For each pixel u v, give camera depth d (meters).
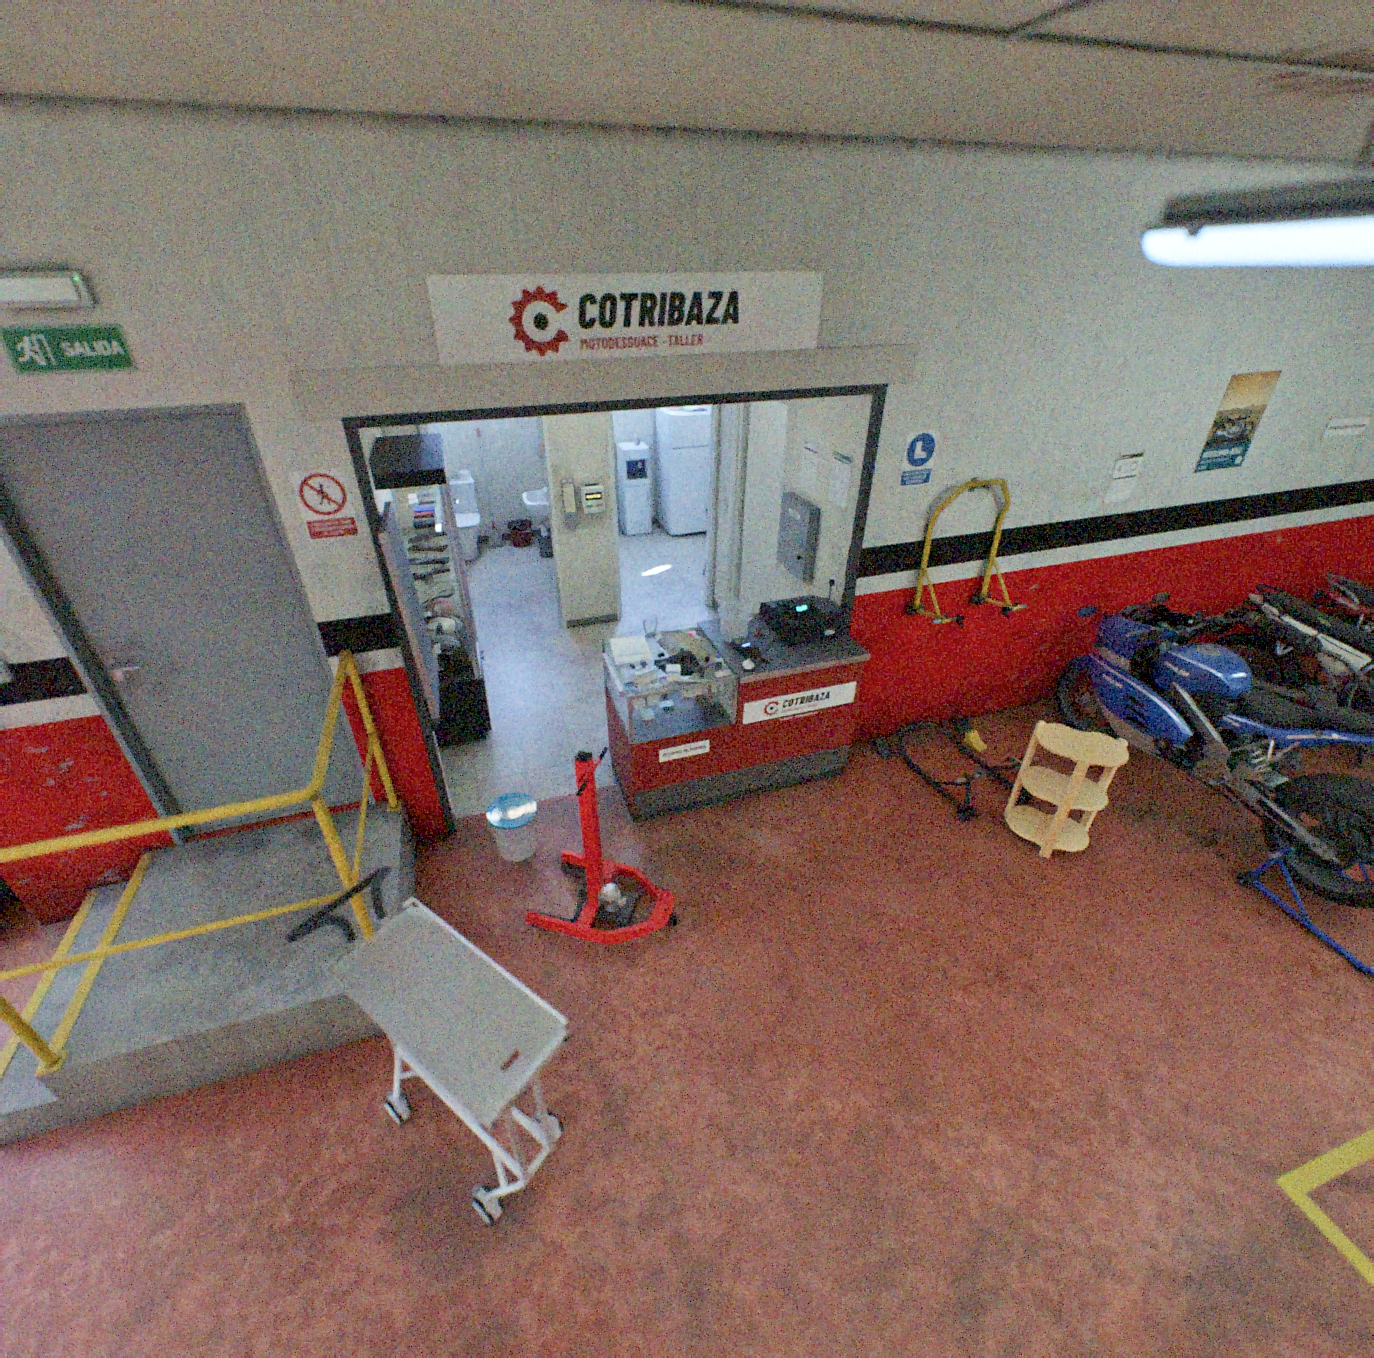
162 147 2.064
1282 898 3.370
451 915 3.325
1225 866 3.553
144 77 1.765
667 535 8.076
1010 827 3.737
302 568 2.822
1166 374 3.730
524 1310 2.057
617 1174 2.365
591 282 2.613
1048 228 3.084
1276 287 3.661
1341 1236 2.196
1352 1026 2.801
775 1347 1.982
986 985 2.976
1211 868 3.542
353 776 3.504
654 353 2.821
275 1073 2.675
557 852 3.680
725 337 2.878
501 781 4.198
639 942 3.182
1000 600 4.234
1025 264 3.139
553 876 3.534
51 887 3.206
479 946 3.171
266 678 3.093
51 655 2.692
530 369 2.701
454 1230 2.231
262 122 2.104
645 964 3.081
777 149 2.583
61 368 2.253
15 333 2.173
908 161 2.751
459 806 4.004
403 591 2.805
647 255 2.628
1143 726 3.956
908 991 2.954
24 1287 2.115
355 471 2.693
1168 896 3.387
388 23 1.402
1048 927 3.234
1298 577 5.124
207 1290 2.104
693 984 2.992
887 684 4.303
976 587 4.110
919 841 3.727
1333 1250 2.166
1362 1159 2.384
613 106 2.126
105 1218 2.268
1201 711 3.624
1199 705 3.629
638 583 6.842
